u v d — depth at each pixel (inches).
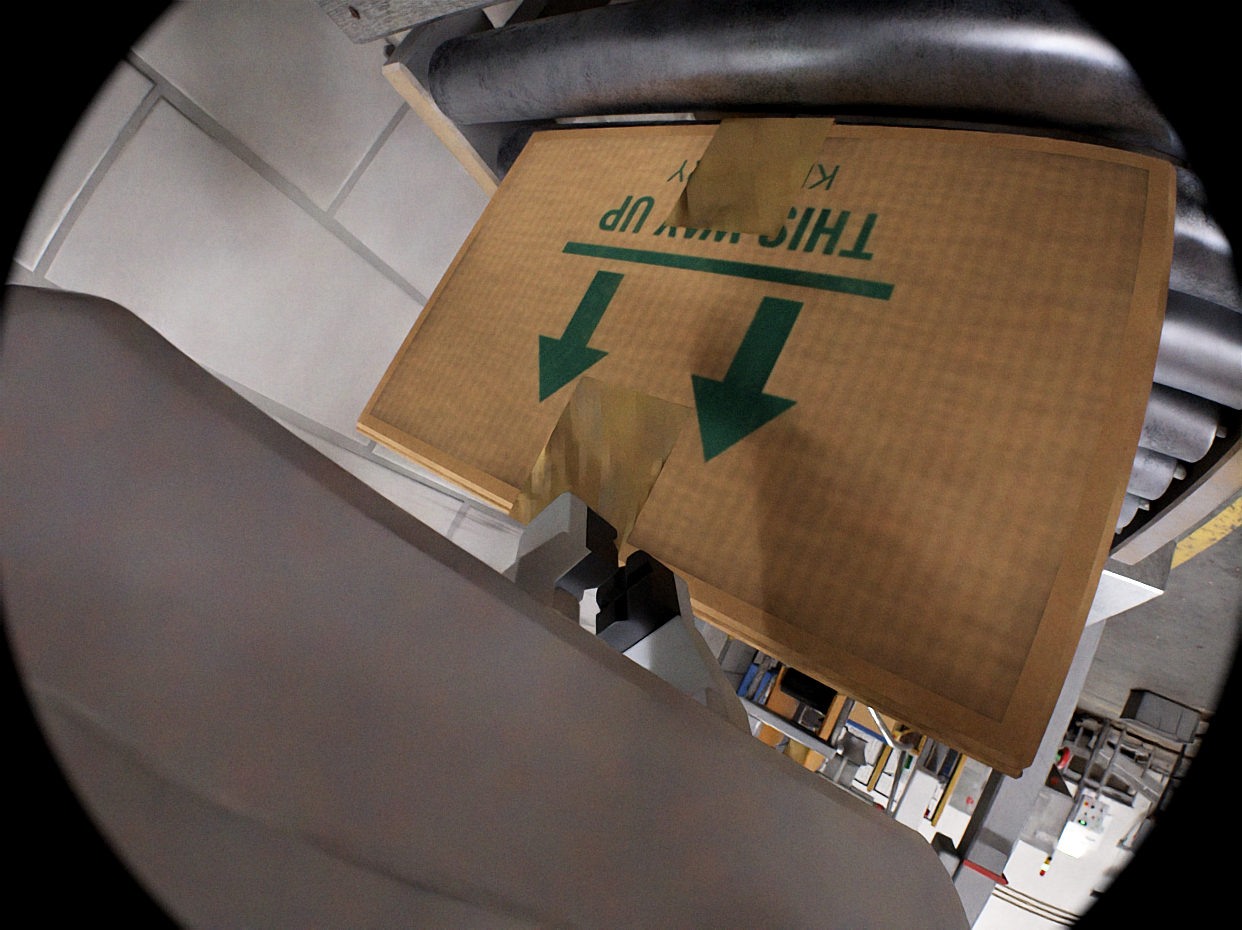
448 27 12.59
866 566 5.65
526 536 4.93
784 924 2.63
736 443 6.82
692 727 3.20
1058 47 5.48
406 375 10.37
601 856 2.15
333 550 2.15
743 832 2.91
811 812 3.55
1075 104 5.83
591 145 10.49
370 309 26.31
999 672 4.77
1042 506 5.09
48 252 15.48
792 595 5.87
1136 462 12.48
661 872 2.31
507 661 2.48
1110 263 5.52
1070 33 5.30
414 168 25.61
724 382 7.21
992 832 33.45
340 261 24.38
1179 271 6.94
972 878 32.87
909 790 96.11
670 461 7.14
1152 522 14.40
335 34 20.61
